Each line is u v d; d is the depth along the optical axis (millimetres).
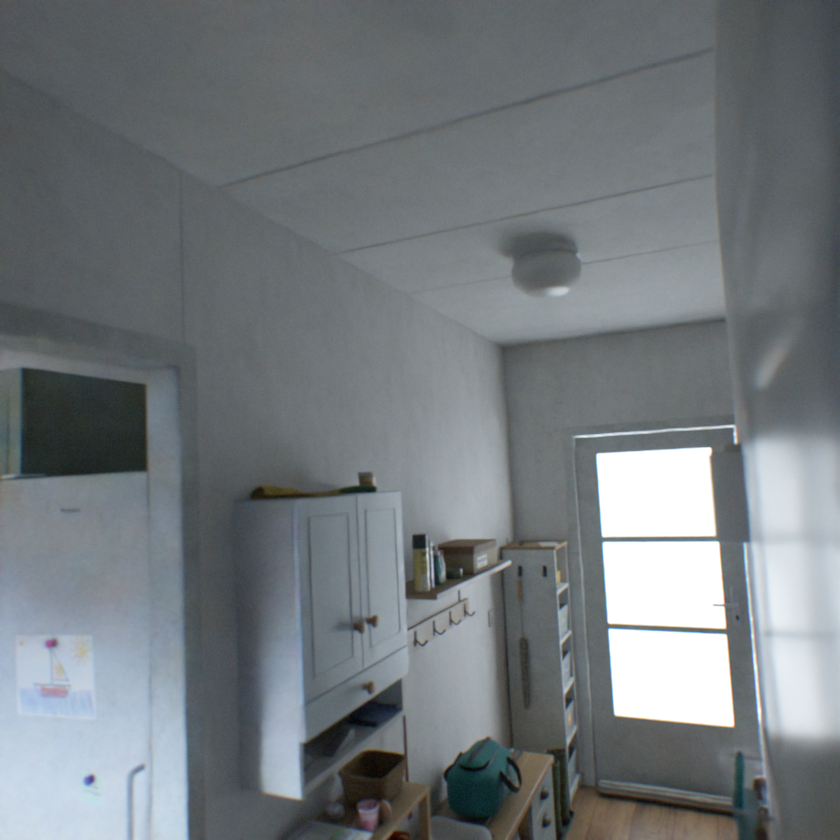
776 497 541
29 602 1817
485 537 3566
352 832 1799
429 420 2980
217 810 1594
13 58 1202
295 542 1649
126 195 1482
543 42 1227
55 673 1760
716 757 3589
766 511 666
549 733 3600
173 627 1547
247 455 1798
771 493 587
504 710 3636
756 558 894
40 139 1296
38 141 1291
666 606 3750
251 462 1811
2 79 1233
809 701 426
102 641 1698
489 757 2696
